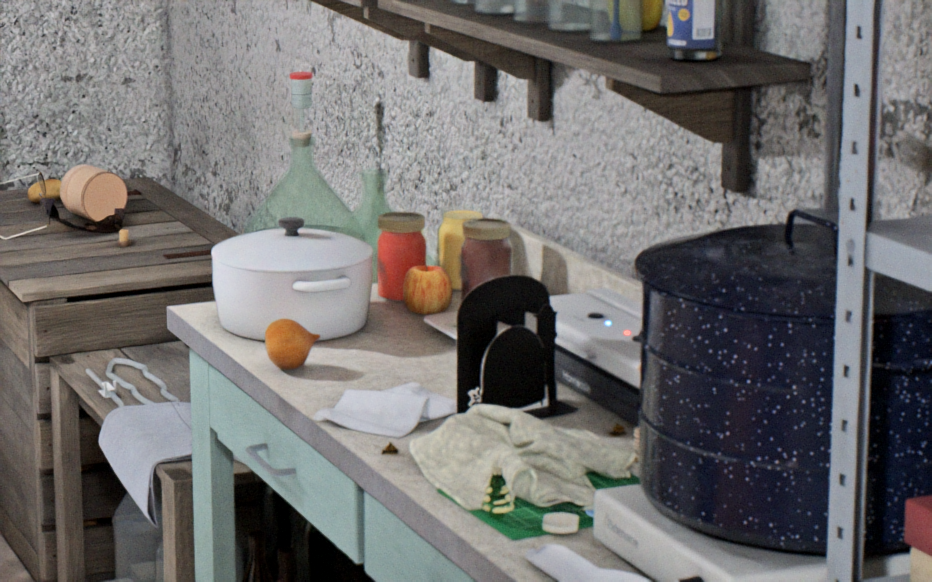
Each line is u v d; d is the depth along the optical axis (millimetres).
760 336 2218
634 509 2427
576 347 3010
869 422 2203
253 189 4915
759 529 2257
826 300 2198
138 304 4421
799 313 2187
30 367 4445
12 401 4711
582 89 3424
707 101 2970
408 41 4036
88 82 5341
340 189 4415
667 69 2795
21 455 4676
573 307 3142
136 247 4702
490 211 3771
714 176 3088
